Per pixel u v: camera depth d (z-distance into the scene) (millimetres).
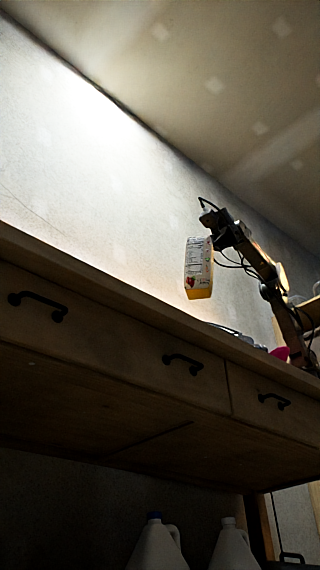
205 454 1702
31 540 1508
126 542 1739
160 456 1688
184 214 2951
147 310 1223
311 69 2852
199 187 3229
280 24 2637
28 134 2247
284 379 1609
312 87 2942
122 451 1598
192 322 1319
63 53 2679
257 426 1456
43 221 2088
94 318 1139
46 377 1149
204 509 2071
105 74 2785
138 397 1212
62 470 1673
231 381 1428
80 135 2526
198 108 2994
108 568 1651
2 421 1341
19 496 1535
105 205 2437
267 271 1883
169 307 1273
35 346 995
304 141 3249
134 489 1855
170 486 1988
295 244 4015
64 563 1552
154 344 1253
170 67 2778
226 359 1468
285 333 1846
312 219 3856
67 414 1336
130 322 1222
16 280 1026
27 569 1467
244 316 2965
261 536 2076
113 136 2741
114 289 1150
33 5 2484
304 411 1657
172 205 2894
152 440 1534
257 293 3205
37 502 1568
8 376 1131
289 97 2982
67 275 1088
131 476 1869
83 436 1480
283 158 3348
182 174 3134
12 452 1575
